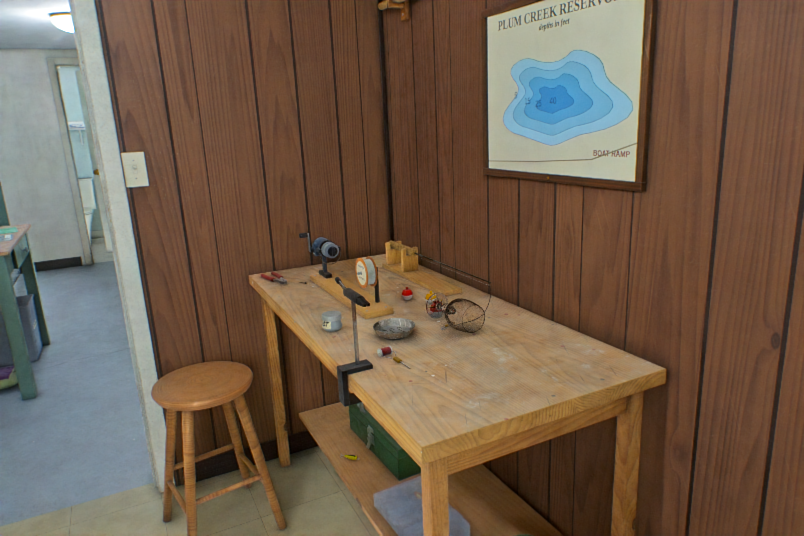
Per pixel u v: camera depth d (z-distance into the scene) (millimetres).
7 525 2084
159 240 2049
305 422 2300
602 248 1391
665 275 1240
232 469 2343
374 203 2390
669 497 1324
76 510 2149
